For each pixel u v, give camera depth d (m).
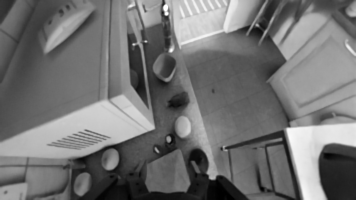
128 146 0.421
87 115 0.205
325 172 0.349
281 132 0.457
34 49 0.253
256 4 1.594
